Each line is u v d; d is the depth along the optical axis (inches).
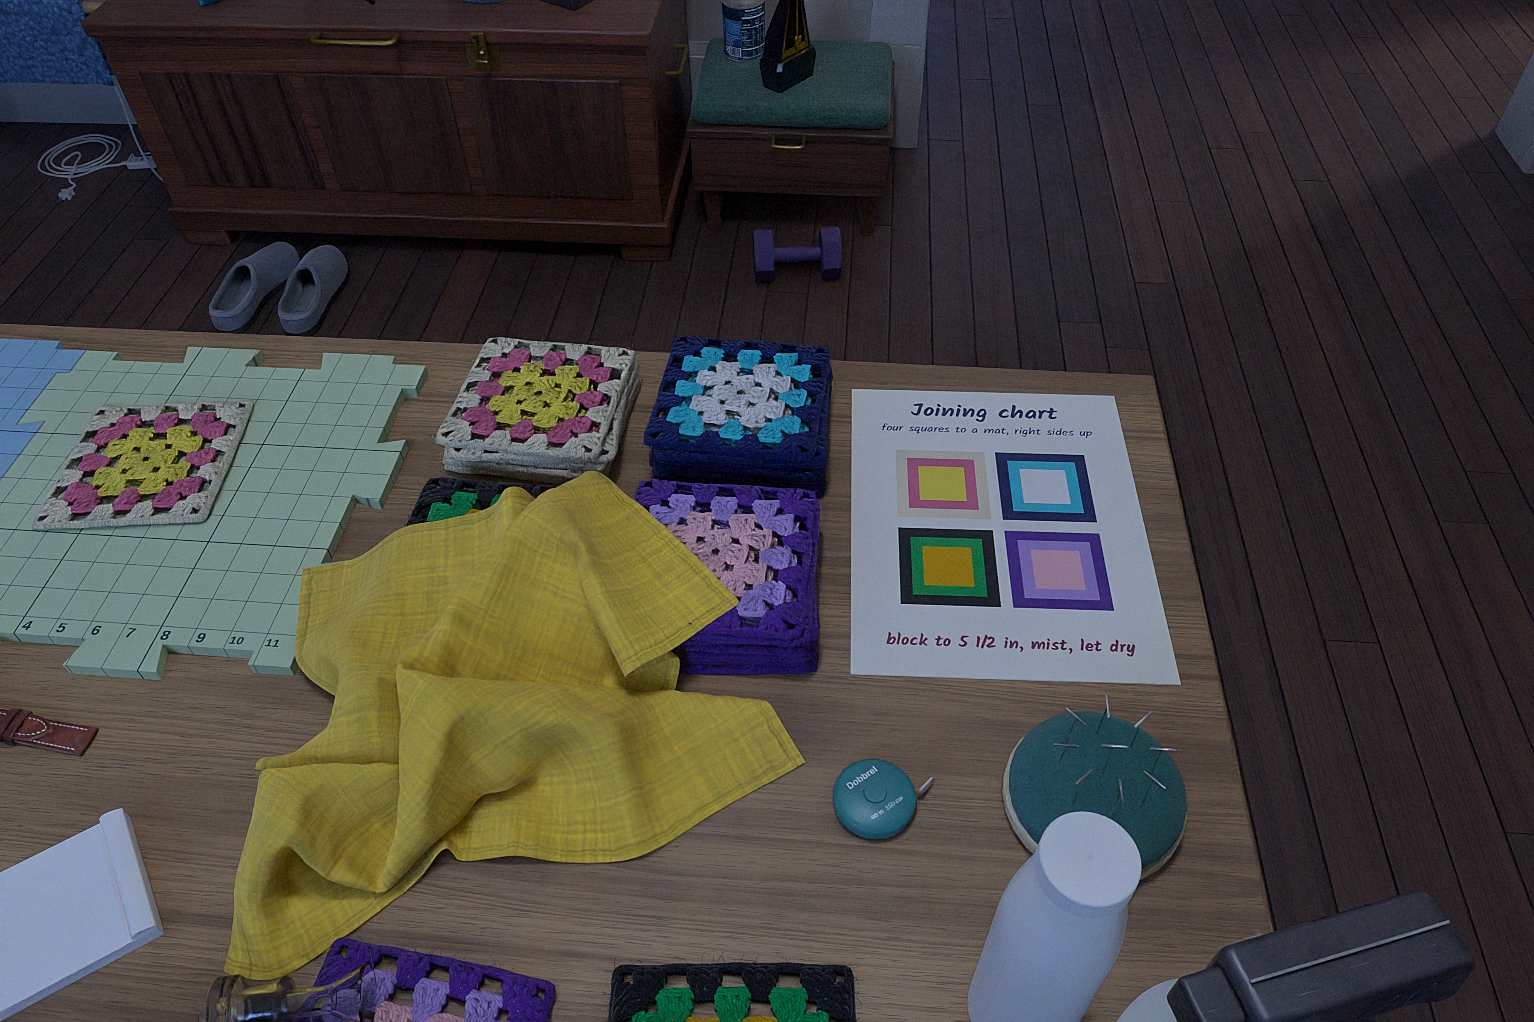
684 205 97.60
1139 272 90.15
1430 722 61.59
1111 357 83.03
